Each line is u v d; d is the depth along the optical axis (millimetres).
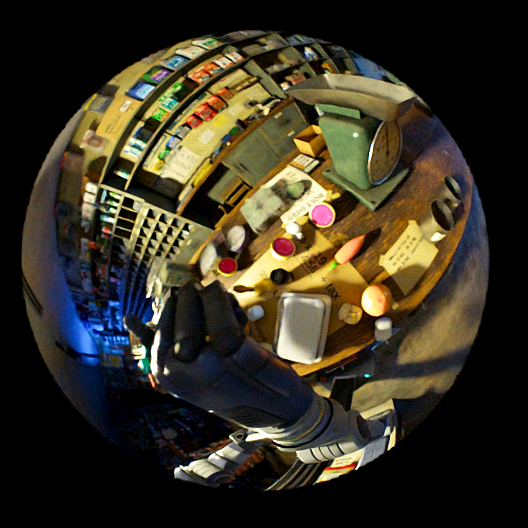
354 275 337
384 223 298
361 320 297
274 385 53
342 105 121
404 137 193
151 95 320
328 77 104
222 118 971
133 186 1044
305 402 58
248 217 626
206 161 1228
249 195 663
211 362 50
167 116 598
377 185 292
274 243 448
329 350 327
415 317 610
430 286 176
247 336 59
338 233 387
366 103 70
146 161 981
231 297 95
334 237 393
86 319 1677
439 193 127
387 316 252
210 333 58
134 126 568
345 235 373
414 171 206
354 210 363
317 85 142
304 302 351
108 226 1087
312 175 473
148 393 3397
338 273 367
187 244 1797
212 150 1278
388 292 222
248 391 51
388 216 290
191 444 695
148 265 1710
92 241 935
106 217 941
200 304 80
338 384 638
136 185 1094
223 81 559
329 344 333
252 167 1325
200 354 51
